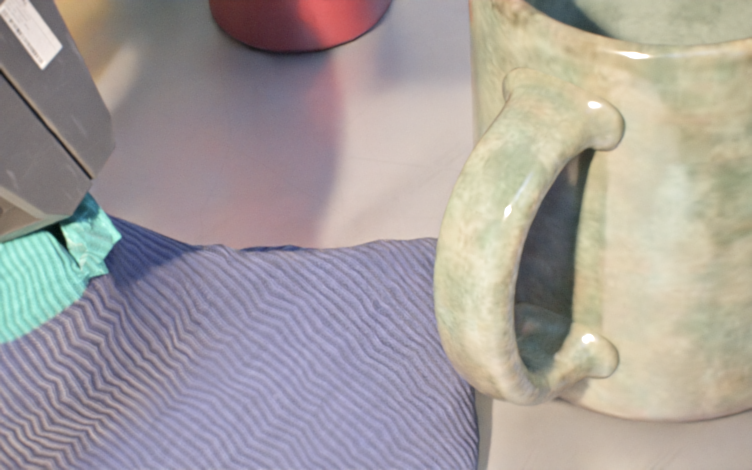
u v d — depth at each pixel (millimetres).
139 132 597
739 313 473
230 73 615
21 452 473
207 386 493
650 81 429
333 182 576
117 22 637
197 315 482
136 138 595
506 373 450
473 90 478
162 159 587
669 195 448
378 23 628
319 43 614
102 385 470
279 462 490
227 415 494
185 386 491
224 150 589
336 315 497
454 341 448
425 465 481
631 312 472
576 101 437
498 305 435
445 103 598
